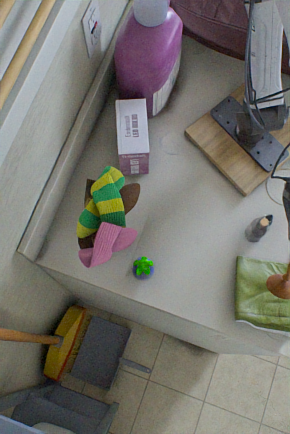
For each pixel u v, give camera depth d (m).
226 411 1.743
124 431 1.724
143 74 0.903
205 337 1.244
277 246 0.996
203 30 0.998
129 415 1.739
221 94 1.098
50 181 0.942
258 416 1.738
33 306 1.177
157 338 1.816
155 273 0.980
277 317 0.928
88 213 0.895
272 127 0.917
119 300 1.115
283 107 0.893
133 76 0.921
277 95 0.879
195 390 1.763
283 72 1.013
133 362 1.740
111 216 0.890
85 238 0.934
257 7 0.776
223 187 1.033
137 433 1.722
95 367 1.783
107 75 1.038
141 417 1.737
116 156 1.054
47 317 1.369
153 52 0.880
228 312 0.958
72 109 0.950
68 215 1.016
